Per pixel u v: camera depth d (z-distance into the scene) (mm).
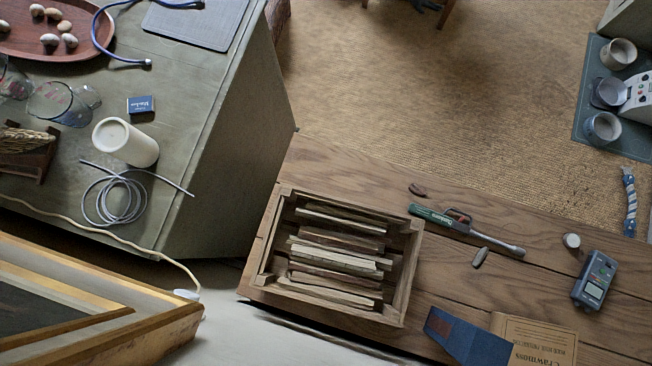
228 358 486
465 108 1811
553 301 853
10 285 427
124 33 791
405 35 1892
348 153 922
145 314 454
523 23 1919
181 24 792
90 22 784
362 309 782
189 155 735
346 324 837
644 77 1698
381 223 836
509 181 1736
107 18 777
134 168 728
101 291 478
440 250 875
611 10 1831
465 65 1861
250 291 849
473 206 899
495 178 1738
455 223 869
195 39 785
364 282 786
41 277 448
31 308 384
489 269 867
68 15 788
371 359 727
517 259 877
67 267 501
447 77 1845
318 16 1908
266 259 800
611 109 1809
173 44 787
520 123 1799
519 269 868
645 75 1695
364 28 1897
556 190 1730
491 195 905
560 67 1868
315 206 843
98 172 725
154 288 508
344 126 1782
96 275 502
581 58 1881
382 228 841
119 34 790
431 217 870
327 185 904
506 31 1907
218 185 921
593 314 848
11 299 388
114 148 618
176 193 721
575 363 764
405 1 1935
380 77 1840
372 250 805
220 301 802
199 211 852
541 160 1761
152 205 712
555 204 1716
